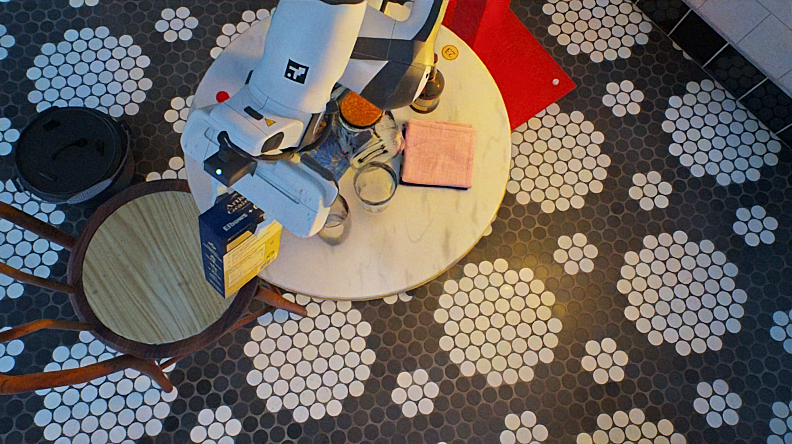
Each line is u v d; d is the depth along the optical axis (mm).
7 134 1903
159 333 1317
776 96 1903
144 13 2031
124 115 1935
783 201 1941
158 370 1500
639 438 1738
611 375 1780
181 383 1729
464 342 1788
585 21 2087
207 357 1750
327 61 627
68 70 1967
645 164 1958
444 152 1129
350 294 1061
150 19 2027
